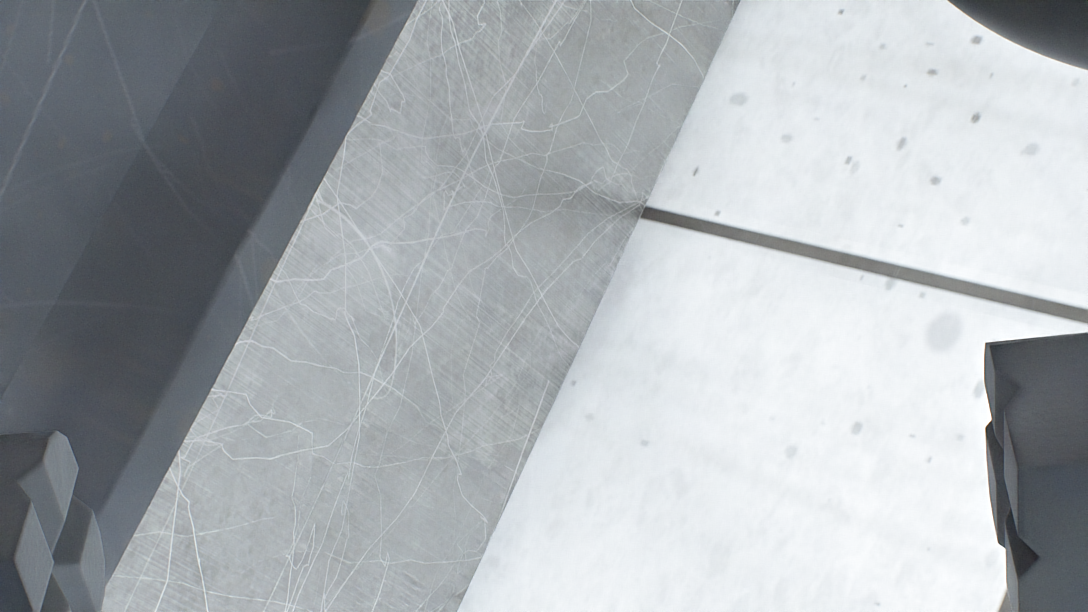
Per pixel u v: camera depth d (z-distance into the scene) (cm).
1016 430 16.3
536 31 49.8
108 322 41.2
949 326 50.0
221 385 44.8
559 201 51.6
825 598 48.7
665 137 54.2
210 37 42.2
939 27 53.6
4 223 39.6
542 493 53.8
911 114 52.9
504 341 51.2
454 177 48.7
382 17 43.2
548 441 54.4
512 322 51.3
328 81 42.6
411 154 47.6
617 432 53.4
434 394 49.7
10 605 16.9
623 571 51.7
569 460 53.8
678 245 54.9
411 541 50.2
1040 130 50.9
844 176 53.2
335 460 47.8
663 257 55.0
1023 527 16.3
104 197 41.1
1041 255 49.5
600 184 52.7
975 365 49.2
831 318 51.7
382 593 49.8
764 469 50.9
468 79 48.4
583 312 53.2
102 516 40.5
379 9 43.1
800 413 51.0
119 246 41.4
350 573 48.9
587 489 53.2
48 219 40.3
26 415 40.5
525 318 51.6
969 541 47.5
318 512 47.7
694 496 51.6
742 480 51.1
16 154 39.4
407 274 48.2
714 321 53.3
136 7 40.8
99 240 41.2
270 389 45.8
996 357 17.0
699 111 56.3
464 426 50.8
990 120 51.7
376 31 43.2
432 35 47.3
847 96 54.1
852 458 49.8
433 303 49.1
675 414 52.8
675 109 54.3
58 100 39.9
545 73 50.3
